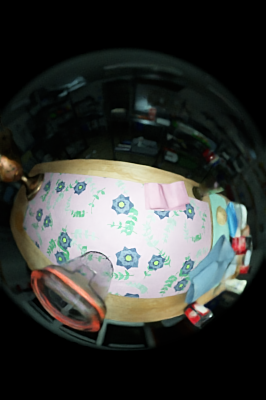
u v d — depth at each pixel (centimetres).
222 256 9.3
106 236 17.7
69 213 20.0
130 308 7.8
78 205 21.1
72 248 15.9
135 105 134.3
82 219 19.4
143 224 18.8
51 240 16.1
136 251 16.1
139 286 11.8
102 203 21.2
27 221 17.7
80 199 21.8
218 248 11.9
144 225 18.7
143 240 17.2
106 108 138.9
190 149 88.6
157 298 9.1
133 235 17.7
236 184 75.9
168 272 12.9
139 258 15.3
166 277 12.2
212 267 8.1
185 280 10.5
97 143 189.0
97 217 19.6
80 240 17.0
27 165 113.7
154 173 25.6
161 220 19.0
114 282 12.5
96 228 18.5
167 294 9.2
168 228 18.0
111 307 7.9
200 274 9.1
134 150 126.0
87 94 87.4
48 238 16.3
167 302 7.5
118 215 19.8
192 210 19.6
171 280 11.5
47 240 15.9
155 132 173.9
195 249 14.5
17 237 13.1
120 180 24.2
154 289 10.9
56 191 23.4
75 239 17.0
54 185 24.7
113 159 152.0
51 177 26.9
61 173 27.3
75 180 25.0
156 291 10.4
